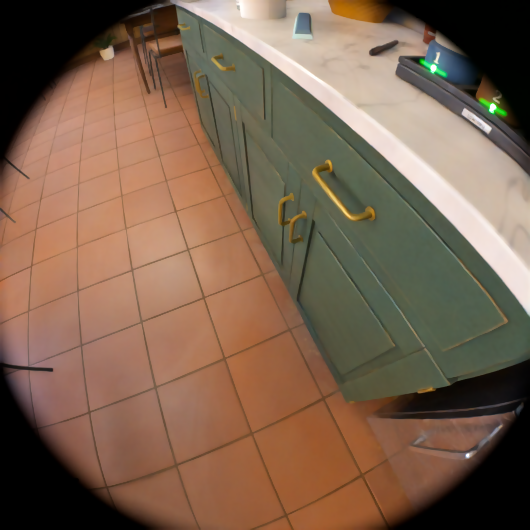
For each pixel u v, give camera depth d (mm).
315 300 781
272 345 1048
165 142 1817
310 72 346
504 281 196
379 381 549
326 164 419
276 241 961
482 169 232
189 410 923
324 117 390
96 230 1388
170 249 1308
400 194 305
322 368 1000
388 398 932
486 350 256
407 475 657
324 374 988
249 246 1313
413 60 311
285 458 838
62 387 950
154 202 1489
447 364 325
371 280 441
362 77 339
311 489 784
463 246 247
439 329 316
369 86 322
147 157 1727
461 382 581
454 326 289
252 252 1293
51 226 1418
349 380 765
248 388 964
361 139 333
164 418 907
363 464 819
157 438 870
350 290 537
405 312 381
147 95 2269
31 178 1689
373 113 282
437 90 293
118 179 1614
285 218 780
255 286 1192
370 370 595
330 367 883
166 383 975
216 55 769
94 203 1504
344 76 339
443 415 446
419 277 321
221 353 1036
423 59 324
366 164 338
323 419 903
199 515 738
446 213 231
